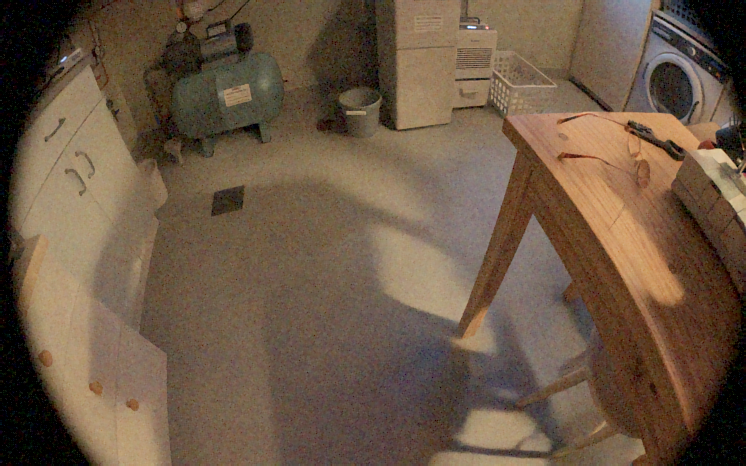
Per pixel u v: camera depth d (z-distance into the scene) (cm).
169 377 89.5
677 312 24.6
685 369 20.5
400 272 116.4
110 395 52.2
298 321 105.2
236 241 126.9
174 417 80.5
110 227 87.3
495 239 64.4
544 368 90.9
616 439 70.8
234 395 88.0
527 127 44.5
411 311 106.8
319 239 126.6
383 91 177.8
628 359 29.9
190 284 113.9
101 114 83.1
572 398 83.1
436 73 146.2
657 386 22.1
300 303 109.4
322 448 78.8
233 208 138.8
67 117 63.1
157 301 108.6
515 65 206.2
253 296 111.1
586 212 33.9
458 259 119.0
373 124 161.9
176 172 158.5
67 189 64.5
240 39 128.7
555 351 94.1
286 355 97.5
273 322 104.8
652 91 141.0
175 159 166.5
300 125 177.4
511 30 184.1
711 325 22.6
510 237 60.2
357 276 115.9
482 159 154.2
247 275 116.7
